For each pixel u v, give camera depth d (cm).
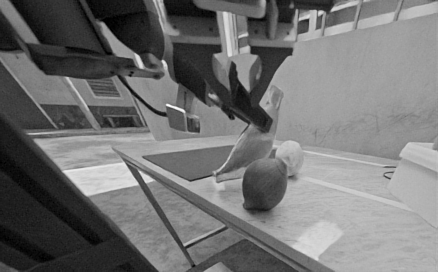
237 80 18.0
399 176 30.6
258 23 12.2
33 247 10.6
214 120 124.6
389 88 56.5
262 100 89.9
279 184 20.7
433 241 20.8
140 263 15.5
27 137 9.4
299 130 85.4
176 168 39.6
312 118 78.0
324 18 57.9
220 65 16.1
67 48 14.5
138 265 15.4
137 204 187.5
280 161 20.2
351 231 21.9
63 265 11.4
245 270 116.8
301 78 72.0
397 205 28.5
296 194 30.9
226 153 53.9
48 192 9.9
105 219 13.1
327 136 78.0
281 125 90.6
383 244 20.0
